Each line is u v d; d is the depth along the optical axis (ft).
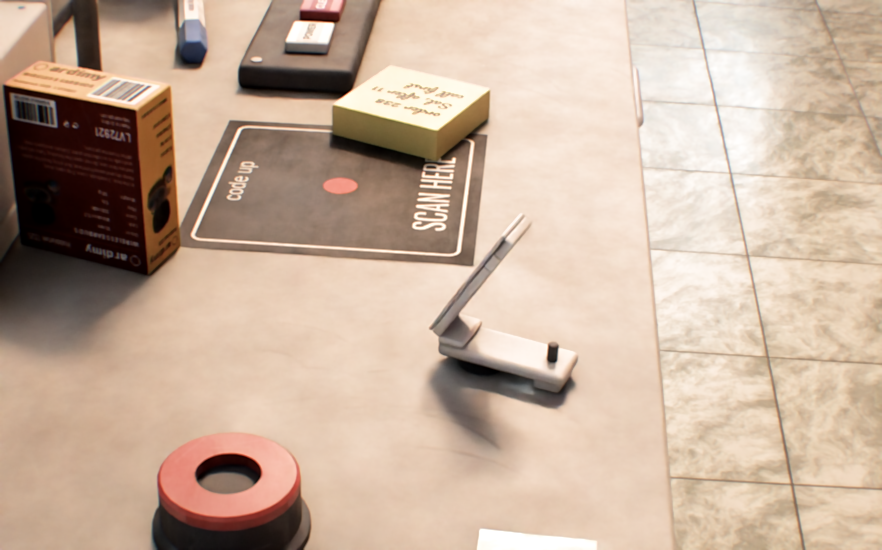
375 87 3.230
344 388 2.393
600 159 3.131
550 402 2.377
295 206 2.908
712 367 7.872
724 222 9.258
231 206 2.901
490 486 2.191
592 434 2.308
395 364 2.456
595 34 3.743
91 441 2.248
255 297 2.620
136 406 2.330
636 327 2.575
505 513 2.139
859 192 9.684
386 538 2.084
